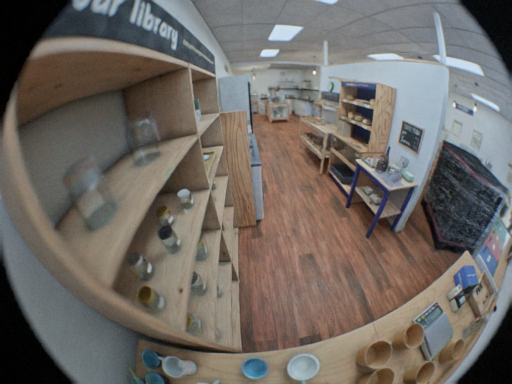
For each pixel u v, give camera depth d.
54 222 0.194
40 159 0.139
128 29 0.138
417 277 1.251
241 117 1.440
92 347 0.140
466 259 0.485
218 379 0.317
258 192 1.976
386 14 0.908
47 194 0.174
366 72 1.970
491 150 1.557
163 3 0.533
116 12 0.079
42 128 0.126
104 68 0.179
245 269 1.679
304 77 8.869
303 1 1.199
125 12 0.100
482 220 0.864
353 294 1.319
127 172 0.418
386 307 1.102
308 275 1.579
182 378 0.289
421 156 1.378
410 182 1.516
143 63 0.283
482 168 0.900
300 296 1.390
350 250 1.780
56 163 0.210
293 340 1.029
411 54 1.894
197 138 0.698
